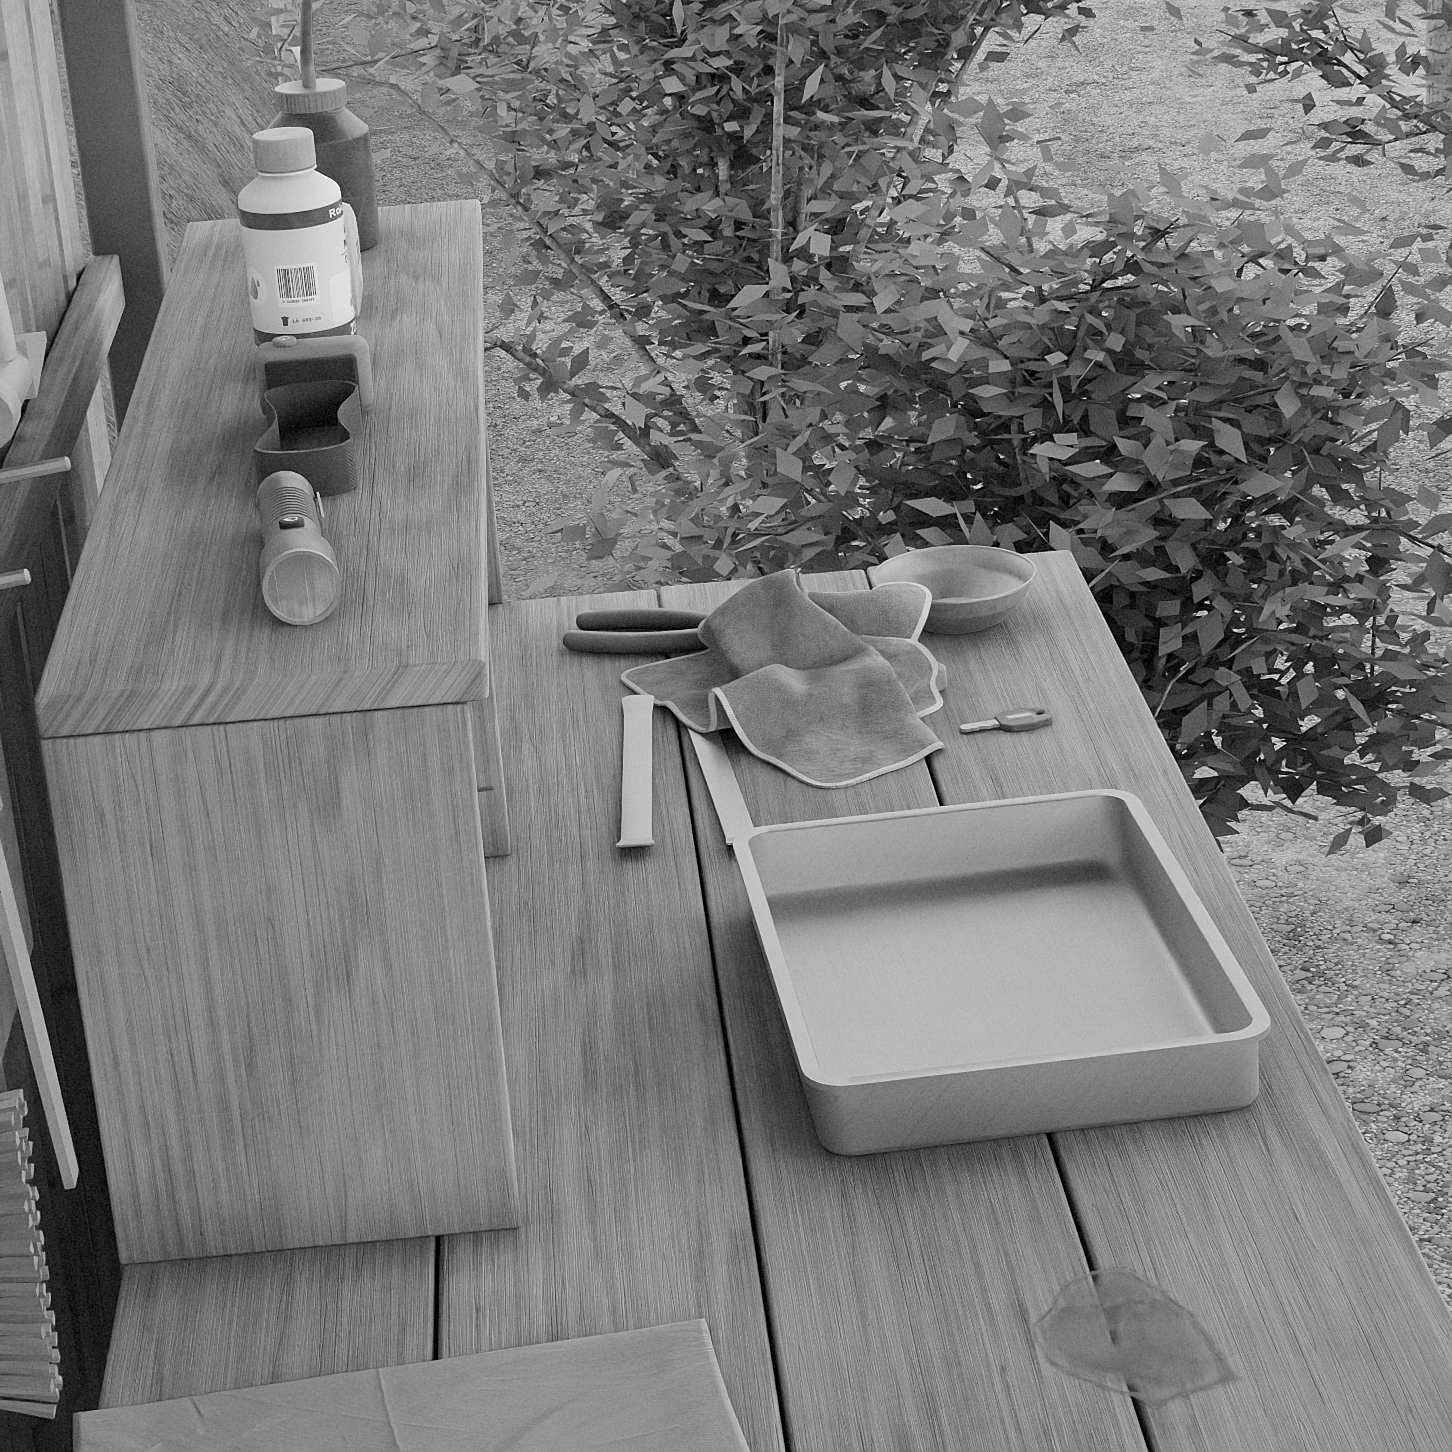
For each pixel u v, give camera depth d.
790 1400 1.528
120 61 2.498
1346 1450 1.465
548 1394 1.540
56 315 2.365
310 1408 1.542
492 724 2.064
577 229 4.671
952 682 2.316
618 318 4.775
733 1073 1.822
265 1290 1.644
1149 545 3.357
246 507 1.798
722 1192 1.702
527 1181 1.725
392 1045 1.638
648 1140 1.756
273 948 1.615
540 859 2.091
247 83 8.085
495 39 6.011
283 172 1.985
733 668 2.283
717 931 1.980
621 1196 1.705
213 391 2.006
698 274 4.563
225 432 1.927
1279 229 3.317
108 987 1.616
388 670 1.566
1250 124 7.502
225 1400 1.554
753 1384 1.542
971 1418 1.505
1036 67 8.214
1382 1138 3.365
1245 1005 1.751
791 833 1.993
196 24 8.096
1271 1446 1.471
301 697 1.567
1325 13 5.191
